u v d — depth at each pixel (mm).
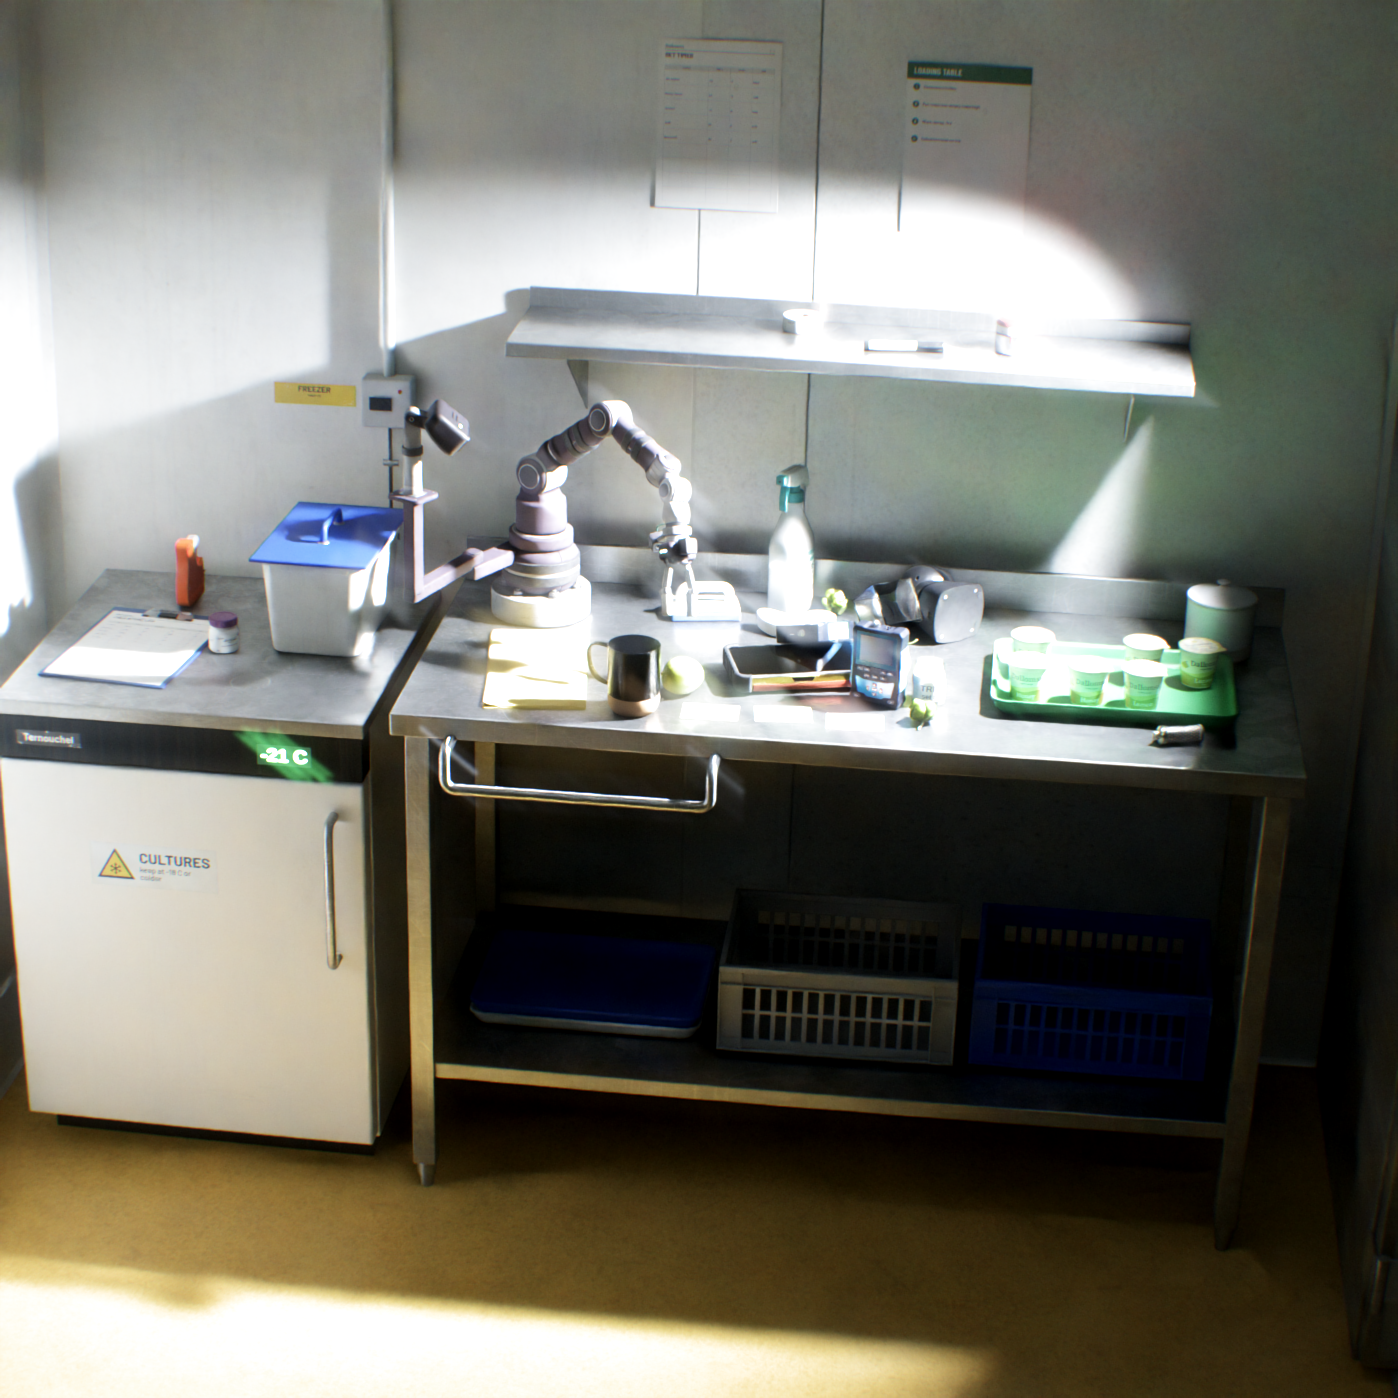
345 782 4739
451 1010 5089
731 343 4892
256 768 4739
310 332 5168
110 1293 4687
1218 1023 5100
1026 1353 4598
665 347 4861
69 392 5269
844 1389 4503
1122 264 4939
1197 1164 5135
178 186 5090
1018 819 5368
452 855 5542
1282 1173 5109
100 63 5018
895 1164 5122
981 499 5136
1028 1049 4981
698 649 4922
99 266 5167
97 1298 4672
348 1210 4943
